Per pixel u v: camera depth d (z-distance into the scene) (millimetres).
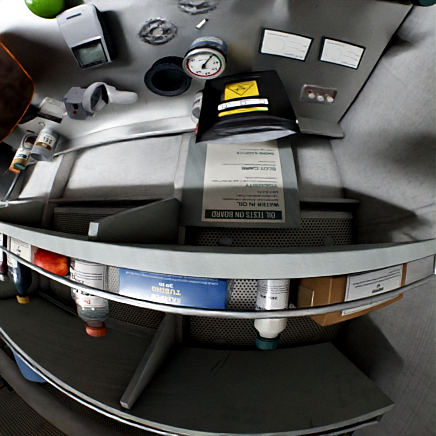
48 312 267
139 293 155
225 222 359
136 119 415
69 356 139
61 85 211
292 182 368
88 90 217
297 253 105
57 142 431
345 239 365
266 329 151
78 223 445
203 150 410
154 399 101
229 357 254
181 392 130
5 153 386
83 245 119
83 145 437
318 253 103
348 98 270
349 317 121
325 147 467
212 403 107
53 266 170
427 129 110
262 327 154
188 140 431
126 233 178
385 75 140
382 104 196
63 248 120
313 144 473
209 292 145
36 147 343
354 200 352
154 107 372
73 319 293
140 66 229
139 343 276
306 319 323
